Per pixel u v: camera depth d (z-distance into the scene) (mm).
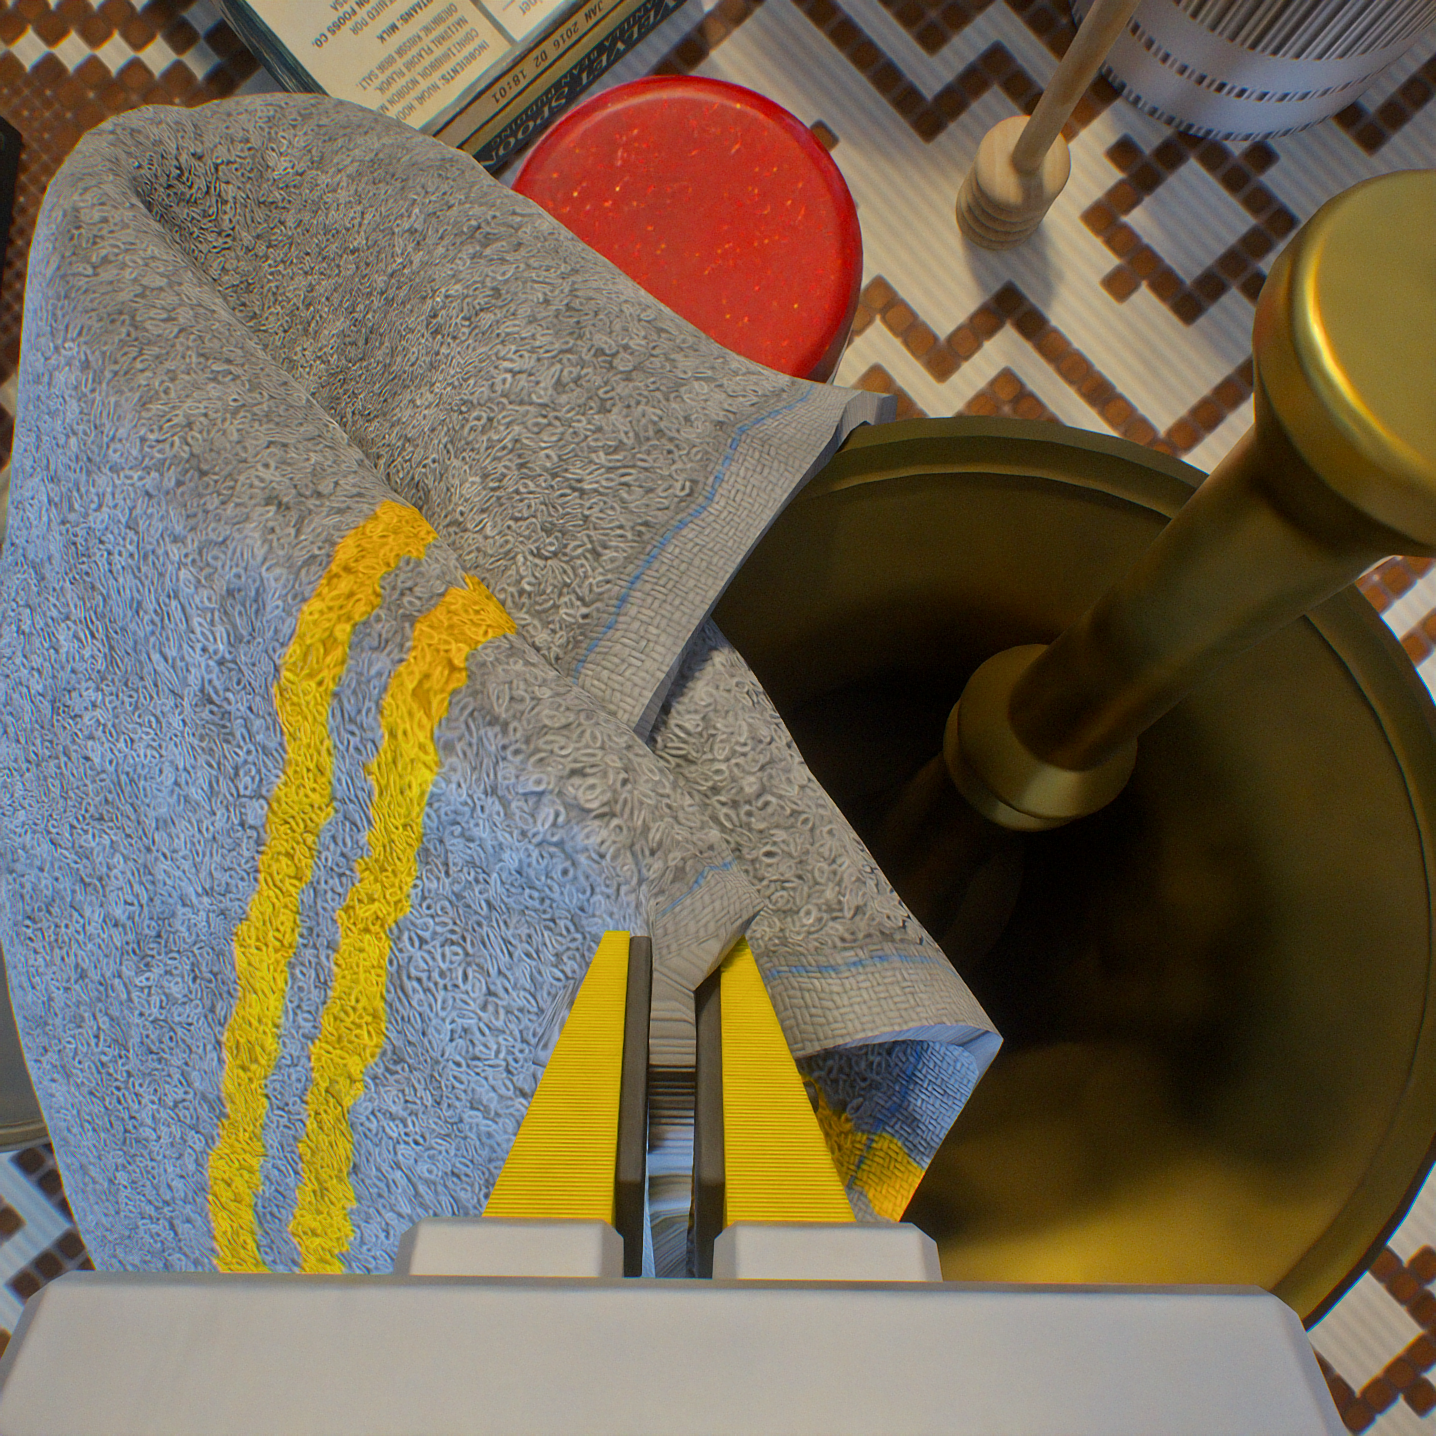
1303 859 175
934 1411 57
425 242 185
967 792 181
